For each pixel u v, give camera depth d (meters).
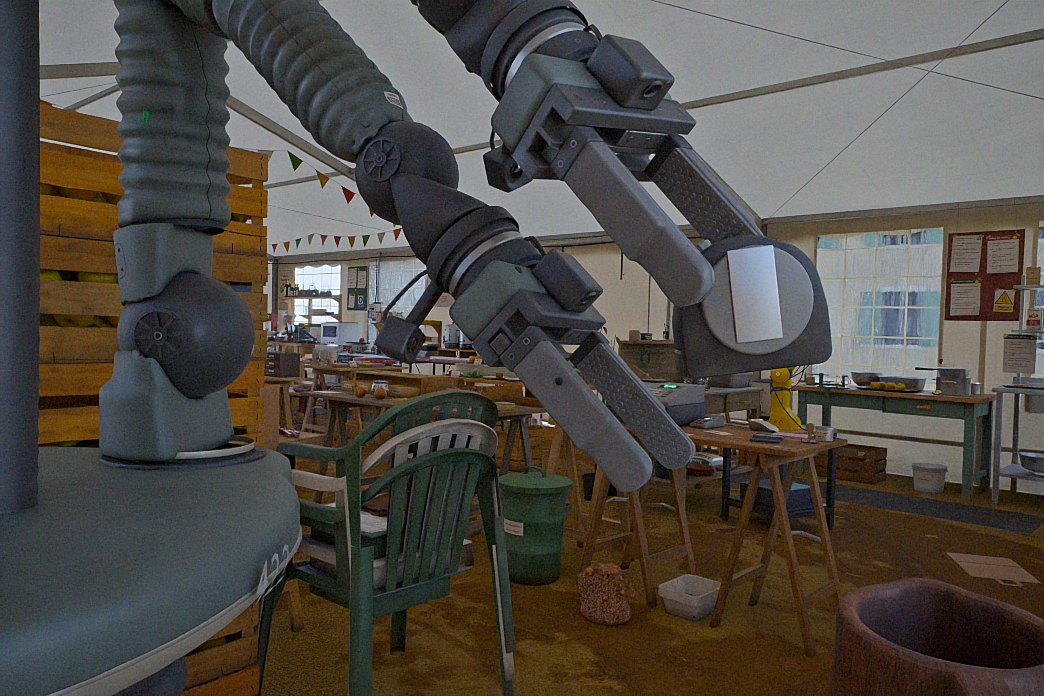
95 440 1.987
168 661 0.409
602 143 0.401
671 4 4.988
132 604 0.375
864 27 4.795
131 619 0.373
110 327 1.848
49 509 0.495
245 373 2.025
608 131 0.444
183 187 0.651
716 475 5.284
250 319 0.696
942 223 6.624
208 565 0.428
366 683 2.061
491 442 2.458
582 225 8.922
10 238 0.481
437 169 0.530
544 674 2.699
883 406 6.243
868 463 6.375
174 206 0.647
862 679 0.400
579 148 0.398
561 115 0.394
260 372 2.058
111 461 0.645
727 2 4.844
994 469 5.700
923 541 4.634
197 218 0.663
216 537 0.459
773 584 3.743
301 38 0.559
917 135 5.710
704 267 0.367
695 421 3.514
